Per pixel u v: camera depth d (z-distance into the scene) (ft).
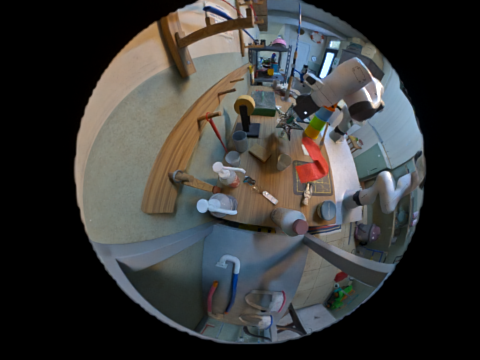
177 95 0.400
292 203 1.091
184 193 0.654
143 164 0.294
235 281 0.610
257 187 1.211
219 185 1.252
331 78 0.345
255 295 0.521
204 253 0.821
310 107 0.682
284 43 1.090
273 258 0.777
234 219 1.062
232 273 0.706
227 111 1.322
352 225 2.675
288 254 0.778
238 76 1.235
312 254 2.567
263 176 1.265
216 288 0.573
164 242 0.314
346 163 1.851
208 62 0.509
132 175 0.229
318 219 0.960
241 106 1.037
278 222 0.683
